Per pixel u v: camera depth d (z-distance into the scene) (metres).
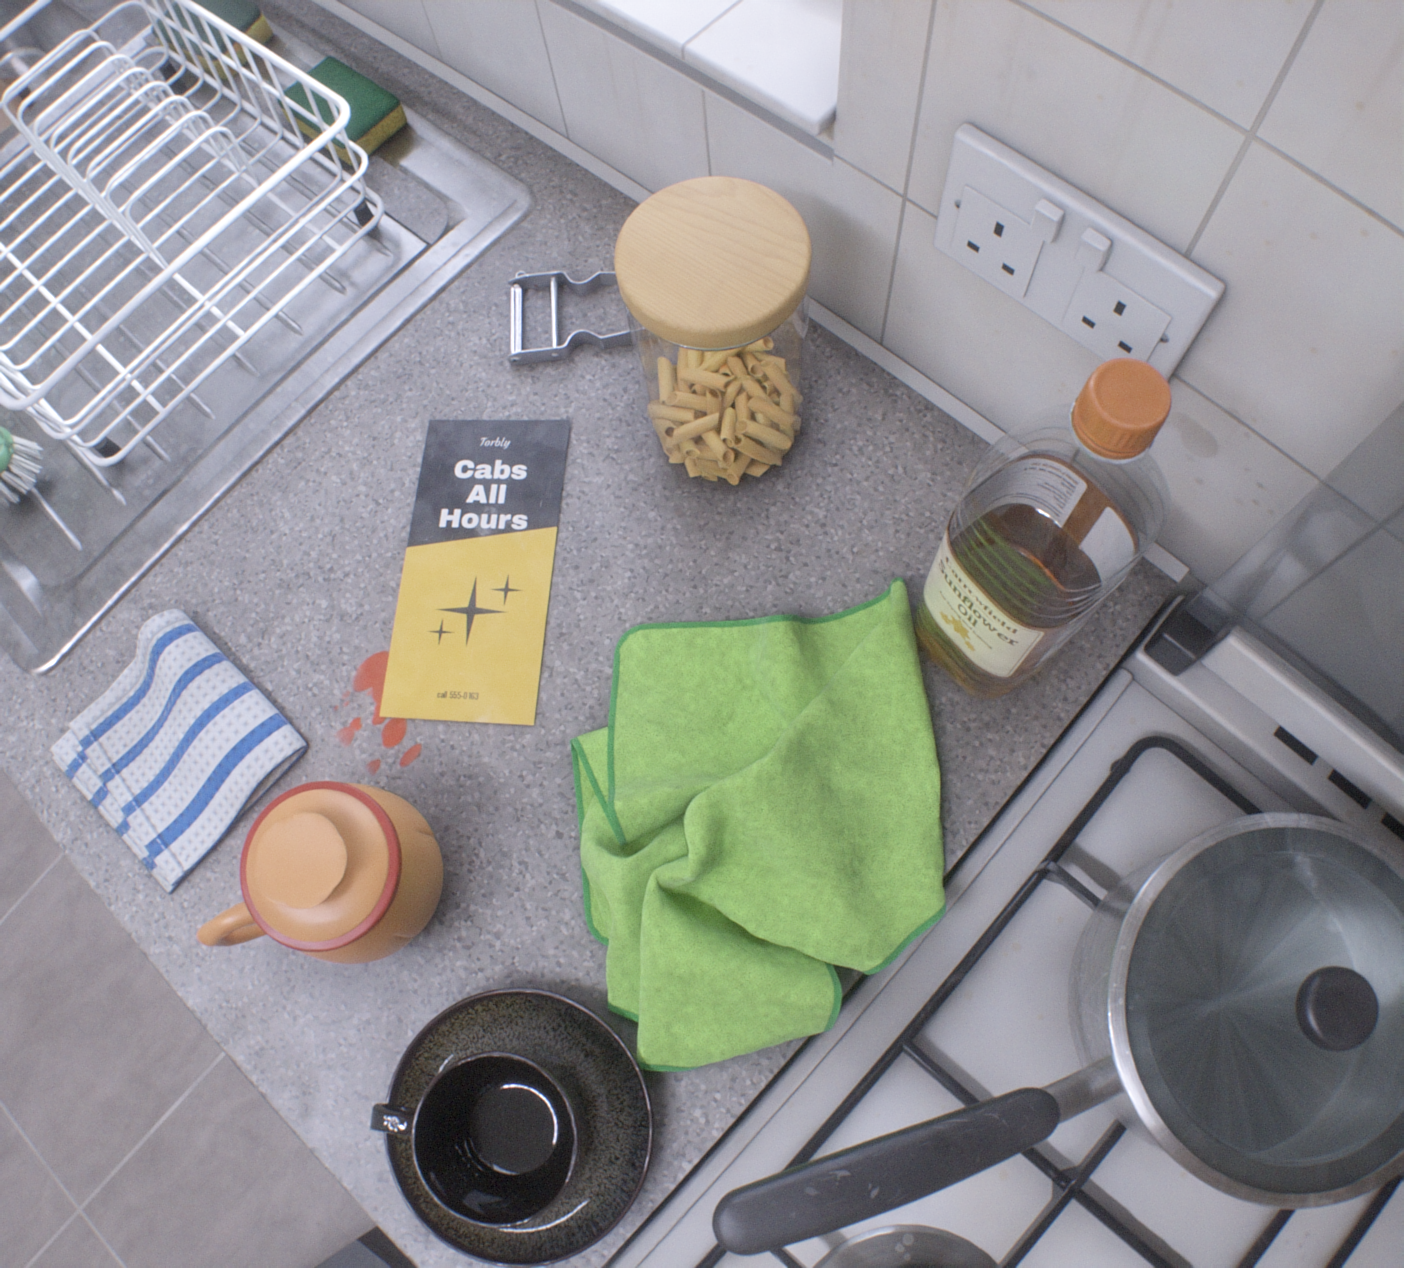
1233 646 0.556
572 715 0.622
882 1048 0.583
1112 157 0.417
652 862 0.559
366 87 0.755
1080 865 0.605
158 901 0.605
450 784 0.614
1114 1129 0.521
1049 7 0.378
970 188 0.480
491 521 0.664
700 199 0.513
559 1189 0.479
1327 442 0.451
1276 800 0.607
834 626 0.623
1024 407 0.614
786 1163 0.567
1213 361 0.468
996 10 0.398
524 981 0.576
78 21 0.900
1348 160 0.336
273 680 0.643
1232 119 0.359
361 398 0.703
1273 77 0.333
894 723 0.590
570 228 0.734
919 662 0.615
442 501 0.670
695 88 0.592
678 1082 0.553
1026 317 0.546
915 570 0.633
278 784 0.622
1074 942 0.592
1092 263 0.454
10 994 1.496
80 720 0.638
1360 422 0.426
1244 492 0.523
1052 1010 0.581
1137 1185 0.547
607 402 0.686
